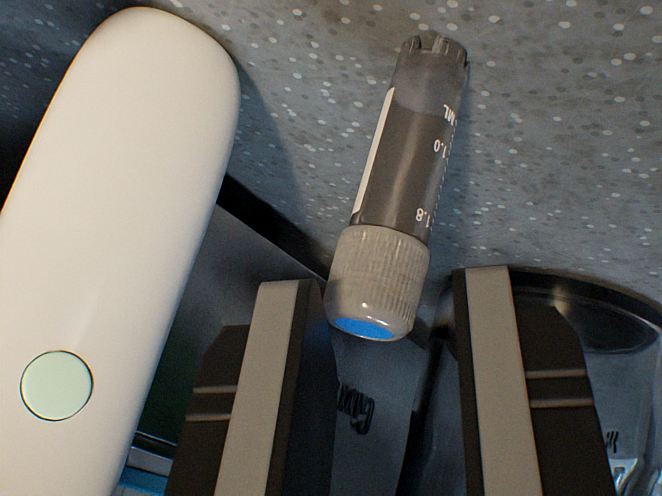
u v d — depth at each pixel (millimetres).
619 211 167
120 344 124
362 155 175
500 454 75
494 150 158
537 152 154
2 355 115
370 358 248
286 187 202
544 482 76
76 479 118
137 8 140
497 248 202
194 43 141
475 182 172
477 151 160
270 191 208
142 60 134
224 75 144
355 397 242
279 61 149
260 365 89
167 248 131
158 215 131
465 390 81
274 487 76
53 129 128
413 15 126
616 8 112
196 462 85
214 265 196
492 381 82
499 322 88
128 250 127
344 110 159
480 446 76
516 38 124
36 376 116
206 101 139
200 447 86
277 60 149
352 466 240
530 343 90
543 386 85
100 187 126
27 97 194
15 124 212
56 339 119
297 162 187
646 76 124
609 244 183
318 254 243
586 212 171
